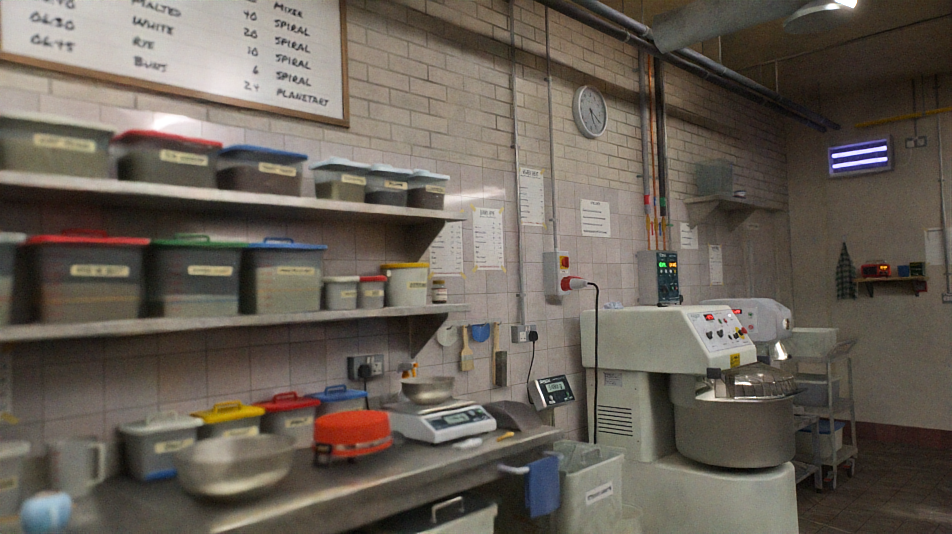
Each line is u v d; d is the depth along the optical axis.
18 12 1.862
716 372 3.030
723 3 3.001
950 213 5.397
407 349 2.811
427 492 1.943
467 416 2.300
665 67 4.614
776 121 6.104
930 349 5.484
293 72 2.471
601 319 3.488
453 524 1.992
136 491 1.786
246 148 2.059
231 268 2.026
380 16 2.802
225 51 2.285
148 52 2.102
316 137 2.542
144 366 2.055
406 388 2.331
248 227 2.322
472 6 3.219
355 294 2.367
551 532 2.342
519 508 2.620
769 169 5.922
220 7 2.281
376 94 2.764
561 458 2.276
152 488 1.808
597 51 4.001
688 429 3.189
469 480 2.070
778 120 6.142
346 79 2.633
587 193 3.848
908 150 5.593
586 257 3.806
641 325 3.327
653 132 4.447
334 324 2.556
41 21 1.899
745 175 5.529
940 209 5.442
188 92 2.177
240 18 2.331
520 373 3.333
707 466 3.245
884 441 5.705
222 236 2.253
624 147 4.170
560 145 3.681
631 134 4.239
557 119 3.673
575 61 3.828
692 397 3.132
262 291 2.104
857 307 5.842
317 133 2.546
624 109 4.193
